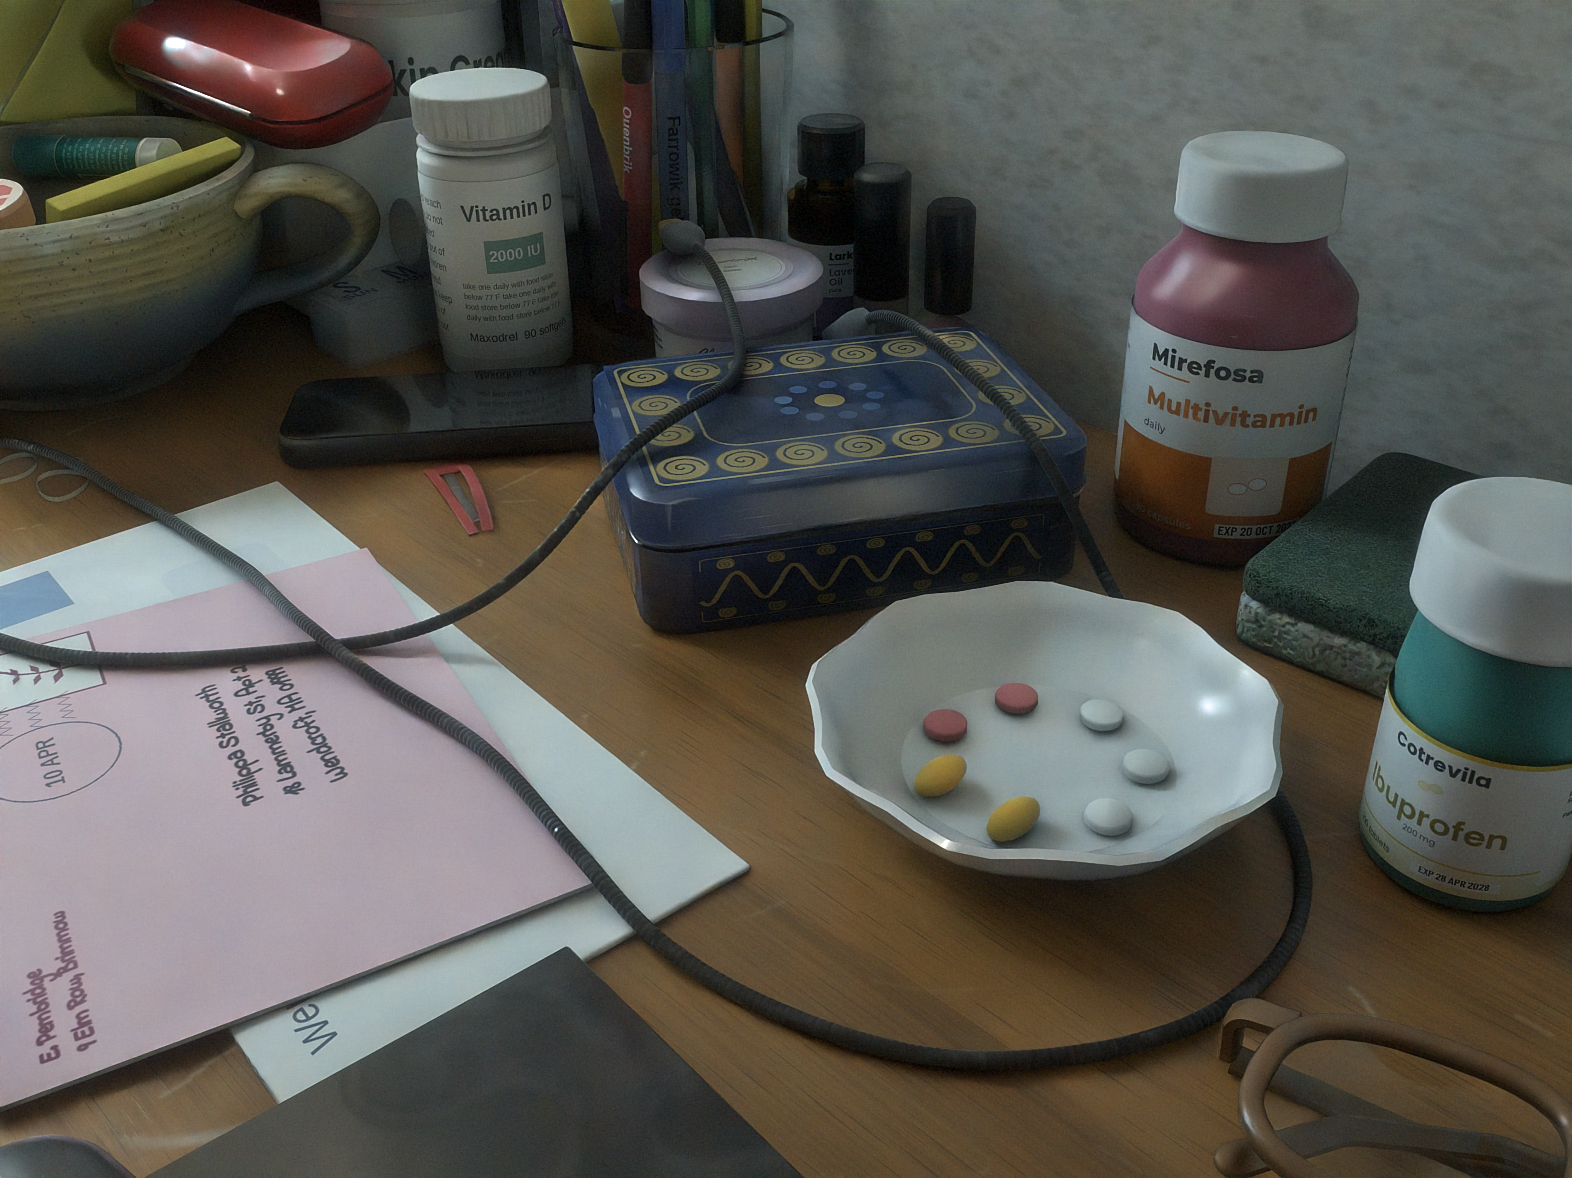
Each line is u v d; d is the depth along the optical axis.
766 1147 0.251
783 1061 0.282
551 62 0.691
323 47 0.548
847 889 0.322
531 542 0.451
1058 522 0.417
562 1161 0.249
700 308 0.491
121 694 0.379
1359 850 0.330
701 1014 0.292
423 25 0.579
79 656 0.389
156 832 0.334
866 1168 0.261
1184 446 0.416
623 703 0.380
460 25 0.586
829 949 0.307
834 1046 0.285
